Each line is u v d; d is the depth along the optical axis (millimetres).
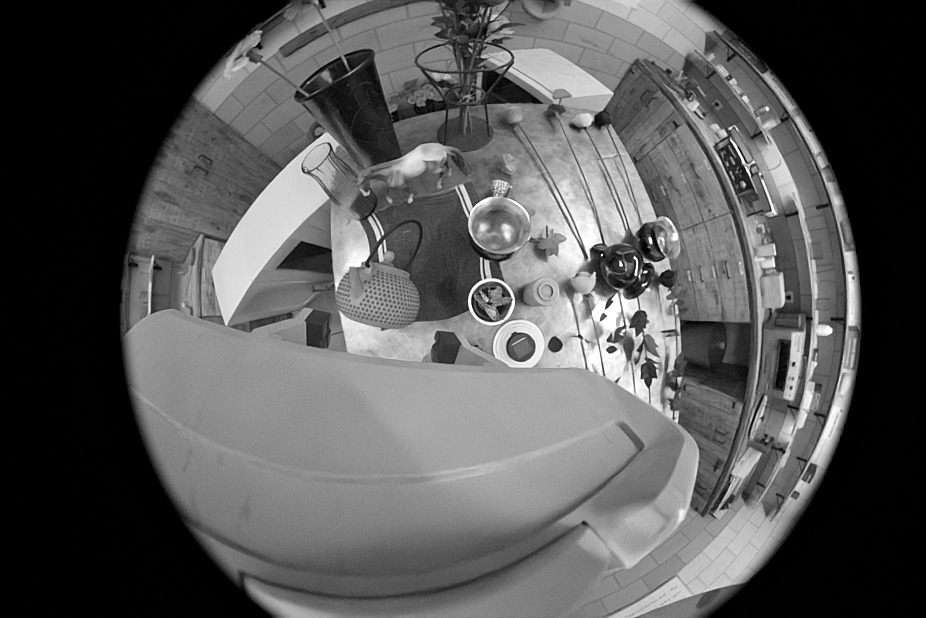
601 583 597
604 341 456
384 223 411
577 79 497
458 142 415
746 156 343
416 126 412
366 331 413
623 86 845
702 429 1029
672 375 444
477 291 417
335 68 125
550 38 534
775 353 446
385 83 743
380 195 410
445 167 421
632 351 464
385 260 334
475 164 427
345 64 126
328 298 1243
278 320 1021
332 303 1247
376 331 415
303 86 110
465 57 194
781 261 456
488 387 59
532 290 357
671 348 478
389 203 413
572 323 449
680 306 1289
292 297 930
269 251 505
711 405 968
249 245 473
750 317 662
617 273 374
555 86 488
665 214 1191
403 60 601
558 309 446
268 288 639
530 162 437
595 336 454
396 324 307
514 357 408
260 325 835
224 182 383
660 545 688
